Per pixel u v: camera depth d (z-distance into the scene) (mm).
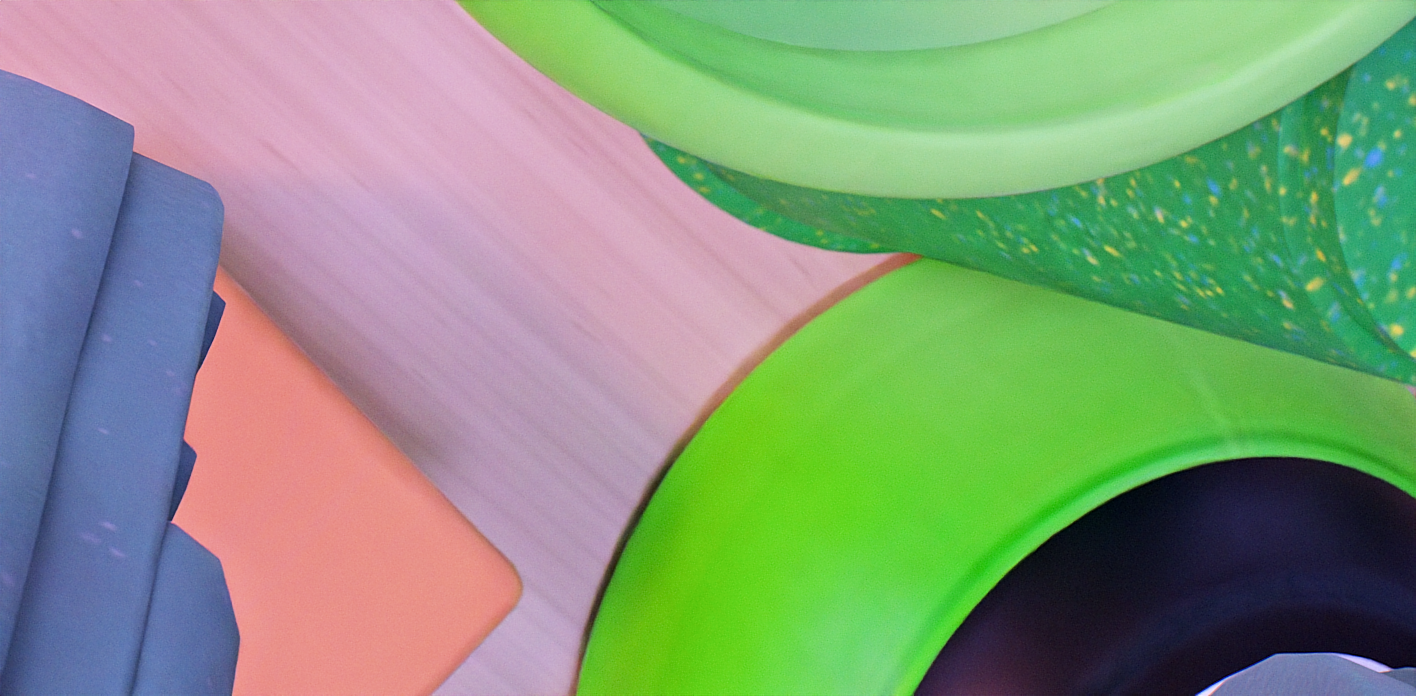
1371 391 406
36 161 105
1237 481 385
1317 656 116
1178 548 380
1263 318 319
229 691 91
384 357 394
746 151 242
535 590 407
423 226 392
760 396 404
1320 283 308
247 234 385
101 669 87
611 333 403
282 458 354
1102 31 262
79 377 97
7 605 86
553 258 399
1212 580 379
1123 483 384
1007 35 267
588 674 407
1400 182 303
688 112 239
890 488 389
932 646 380
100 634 88
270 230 386
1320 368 403
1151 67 257
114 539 92
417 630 364
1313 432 394
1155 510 382
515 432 402
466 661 407
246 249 386
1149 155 253
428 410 398
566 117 395
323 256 389
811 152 243
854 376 399
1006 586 380
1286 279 310
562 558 408
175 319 102
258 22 380
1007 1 270
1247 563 380
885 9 269
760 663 389
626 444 407
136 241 105
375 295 392
